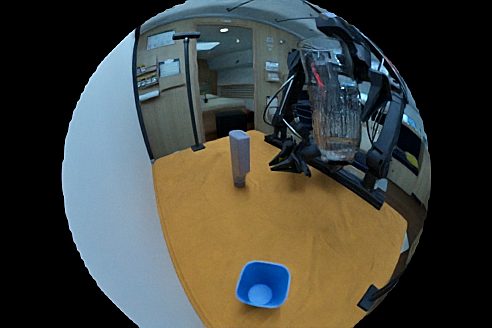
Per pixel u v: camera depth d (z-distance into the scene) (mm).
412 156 1158
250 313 180
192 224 349
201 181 492
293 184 464
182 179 504
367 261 219
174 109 1399
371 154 312
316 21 91
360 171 1156
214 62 3750
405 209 1050
